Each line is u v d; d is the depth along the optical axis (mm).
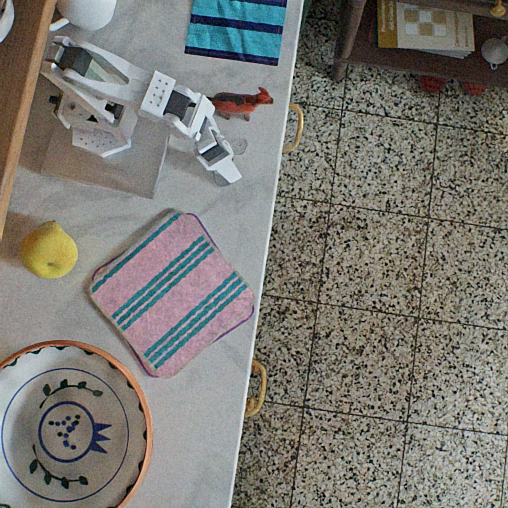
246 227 1008
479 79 1884
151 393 964
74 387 951
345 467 1848
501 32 1911
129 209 1014
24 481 902
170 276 991
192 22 1070
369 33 1910
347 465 1849
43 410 948
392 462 1850
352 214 1980
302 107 2042
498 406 1876
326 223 1975
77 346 898
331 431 1866
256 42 1062
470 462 1848
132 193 1006
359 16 1669
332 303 1932
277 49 1061
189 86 1050
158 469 944
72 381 943
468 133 2026
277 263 1954
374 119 2034
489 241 1964
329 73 2062
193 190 1019
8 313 985
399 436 1863
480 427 1866
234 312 981
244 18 1071
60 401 951
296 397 1883
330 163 2009
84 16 1003
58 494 903
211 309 982
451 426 1867
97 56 794
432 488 1836
